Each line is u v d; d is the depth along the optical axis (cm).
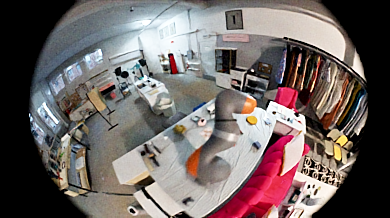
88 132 196.4
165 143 92.3
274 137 164.2
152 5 152.1
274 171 65.4
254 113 118.0
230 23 212.8
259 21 149.5
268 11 103.9
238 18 182.0
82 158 85.2
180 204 37.8
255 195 47.7
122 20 179.0
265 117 108.9
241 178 54.2
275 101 185.0
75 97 269.6
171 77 547.1
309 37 72.7
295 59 132.9
